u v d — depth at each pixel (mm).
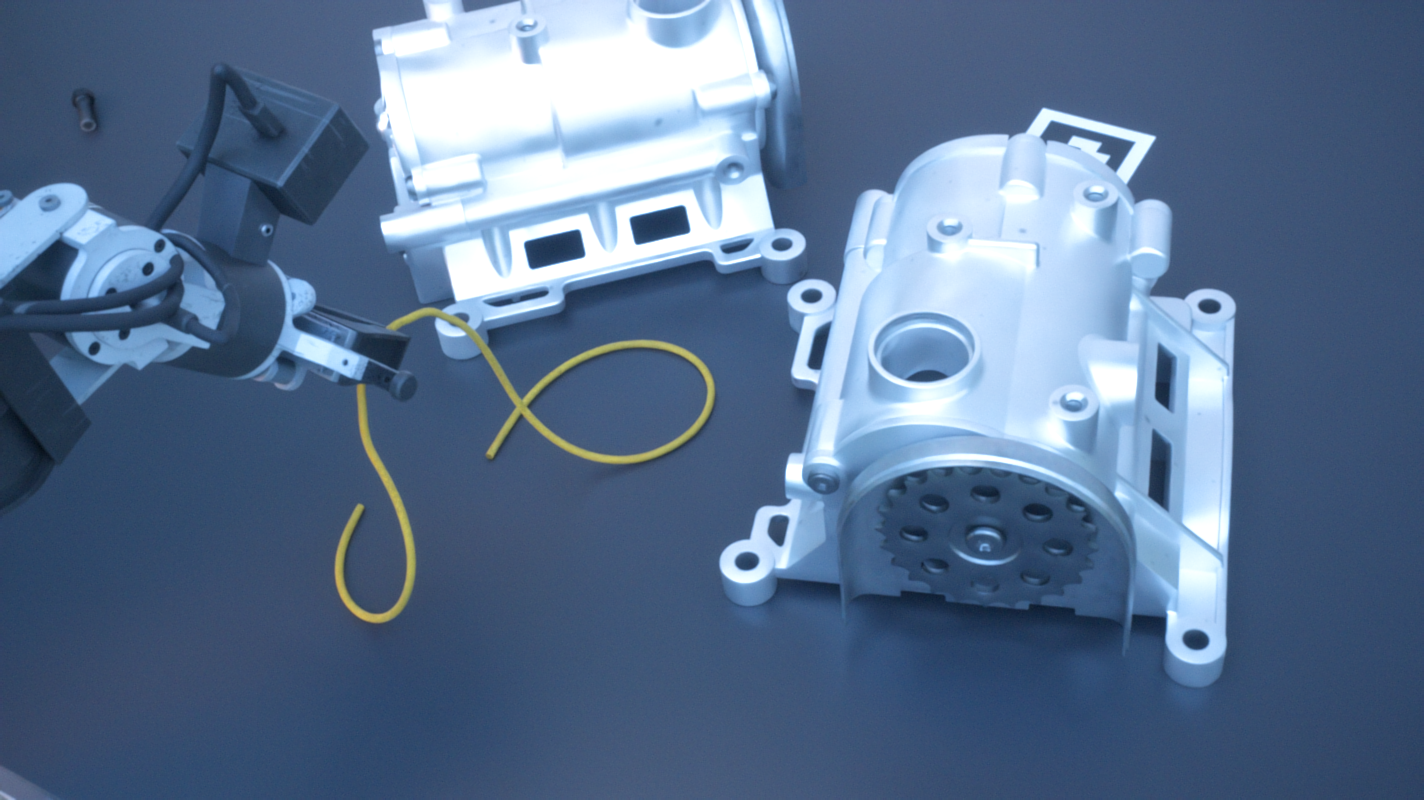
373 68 1299
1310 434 982
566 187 1075
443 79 1067
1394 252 1068
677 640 935
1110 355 877
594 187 1075
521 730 908
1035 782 858
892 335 868
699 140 1088
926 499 864
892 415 843
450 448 1043
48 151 1274
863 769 873
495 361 986
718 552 971
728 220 1113
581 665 931
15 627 988
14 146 1282
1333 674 881
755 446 1019
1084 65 1216
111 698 949
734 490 999
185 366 811
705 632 937
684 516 990
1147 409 940
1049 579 875
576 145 1072
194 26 1359
